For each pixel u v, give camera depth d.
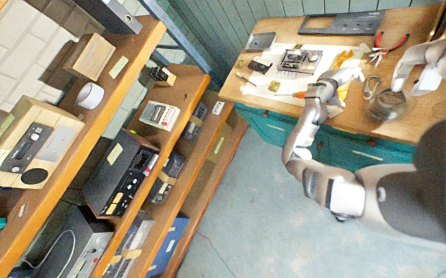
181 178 1.382
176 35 0.940
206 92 1.601
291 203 1.415
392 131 0.592
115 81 0.834
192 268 1.573
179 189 1.353
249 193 1.591
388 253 1.094
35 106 0.686
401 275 1.044
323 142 0.949
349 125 0.654
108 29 1.038
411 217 0.293
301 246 1.287
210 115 1.482
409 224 0.295
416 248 1.056
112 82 0.844
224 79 2.057
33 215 0.720
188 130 1.386
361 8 0.816
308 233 1.297
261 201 1.521
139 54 0.833
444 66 0.326
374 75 0.670
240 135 1.681
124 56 0.889
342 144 0.858
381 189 0.318
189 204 1.654
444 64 0.326
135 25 0.897
